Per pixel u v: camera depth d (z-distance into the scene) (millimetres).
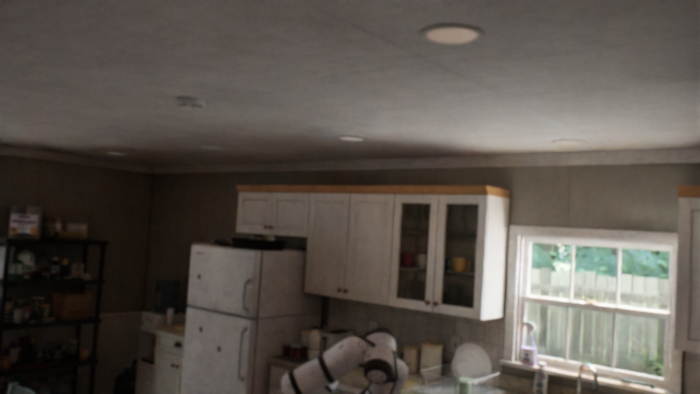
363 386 3832
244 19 1681
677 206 3369
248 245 4544
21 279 5226
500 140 3447
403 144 3832
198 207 6079
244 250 4424
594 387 3321
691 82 2029
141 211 6504
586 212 3678
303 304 4721
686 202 3064
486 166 4113
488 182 4103
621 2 1404
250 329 4316
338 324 4814
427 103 2602
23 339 5472
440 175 4343
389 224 4207
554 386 3694
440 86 2294
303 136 3758
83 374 6032
